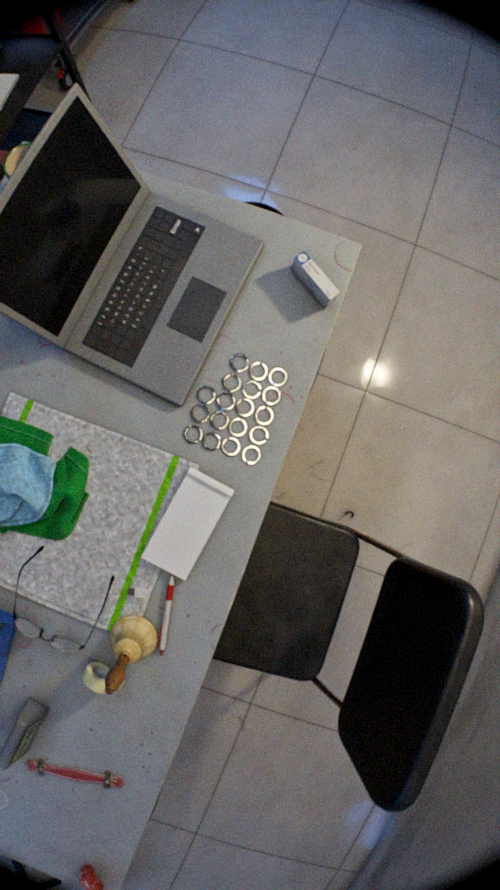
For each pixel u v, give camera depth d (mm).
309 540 1018
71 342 716
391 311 1507
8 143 1395
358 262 1513
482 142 1536
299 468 1486
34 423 722
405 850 1260
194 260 722
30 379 729
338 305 736
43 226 576
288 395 730
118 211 683
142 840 1433
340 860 1433
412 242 1517
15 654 712
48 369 730
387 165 1528
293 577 1015
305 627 1011
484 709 1249
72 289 675
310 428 1491
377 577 1474
